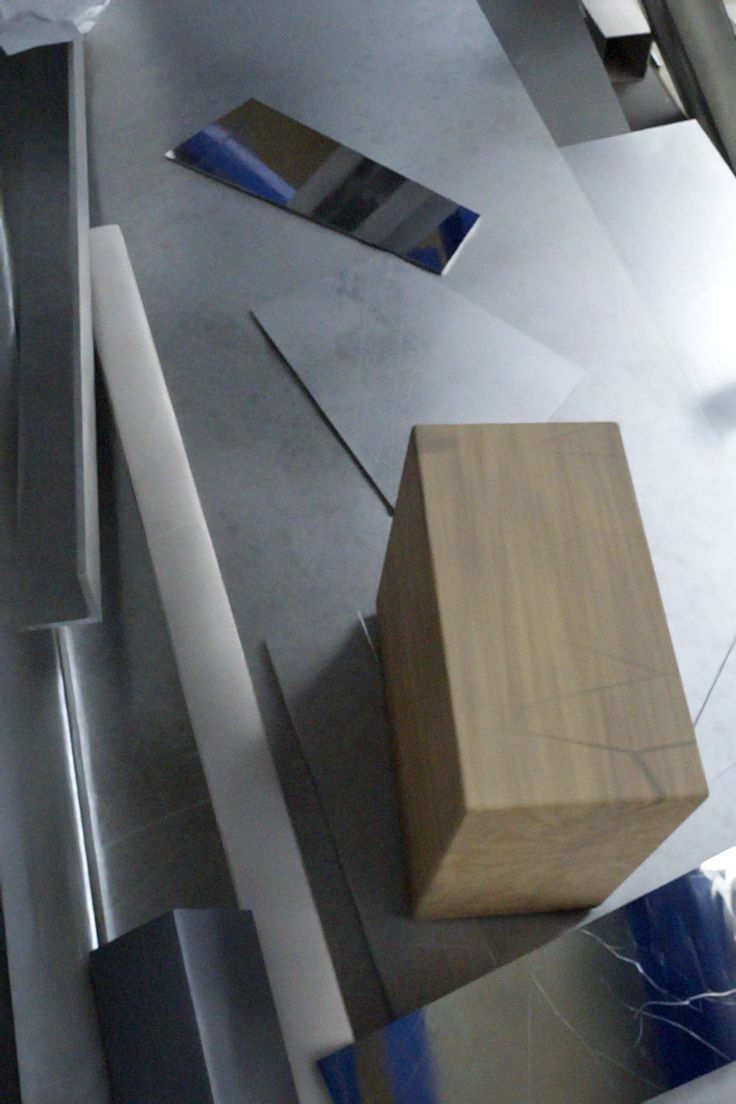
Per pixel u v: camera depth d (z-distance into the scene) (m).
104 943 0.401
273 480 0.516
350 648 0.472
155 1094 0.350
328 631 0.475
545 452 0.380
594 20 0.885
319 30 0.669
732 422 0.546
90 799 0.441
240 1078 0.350
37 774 0.414
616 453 0.382
